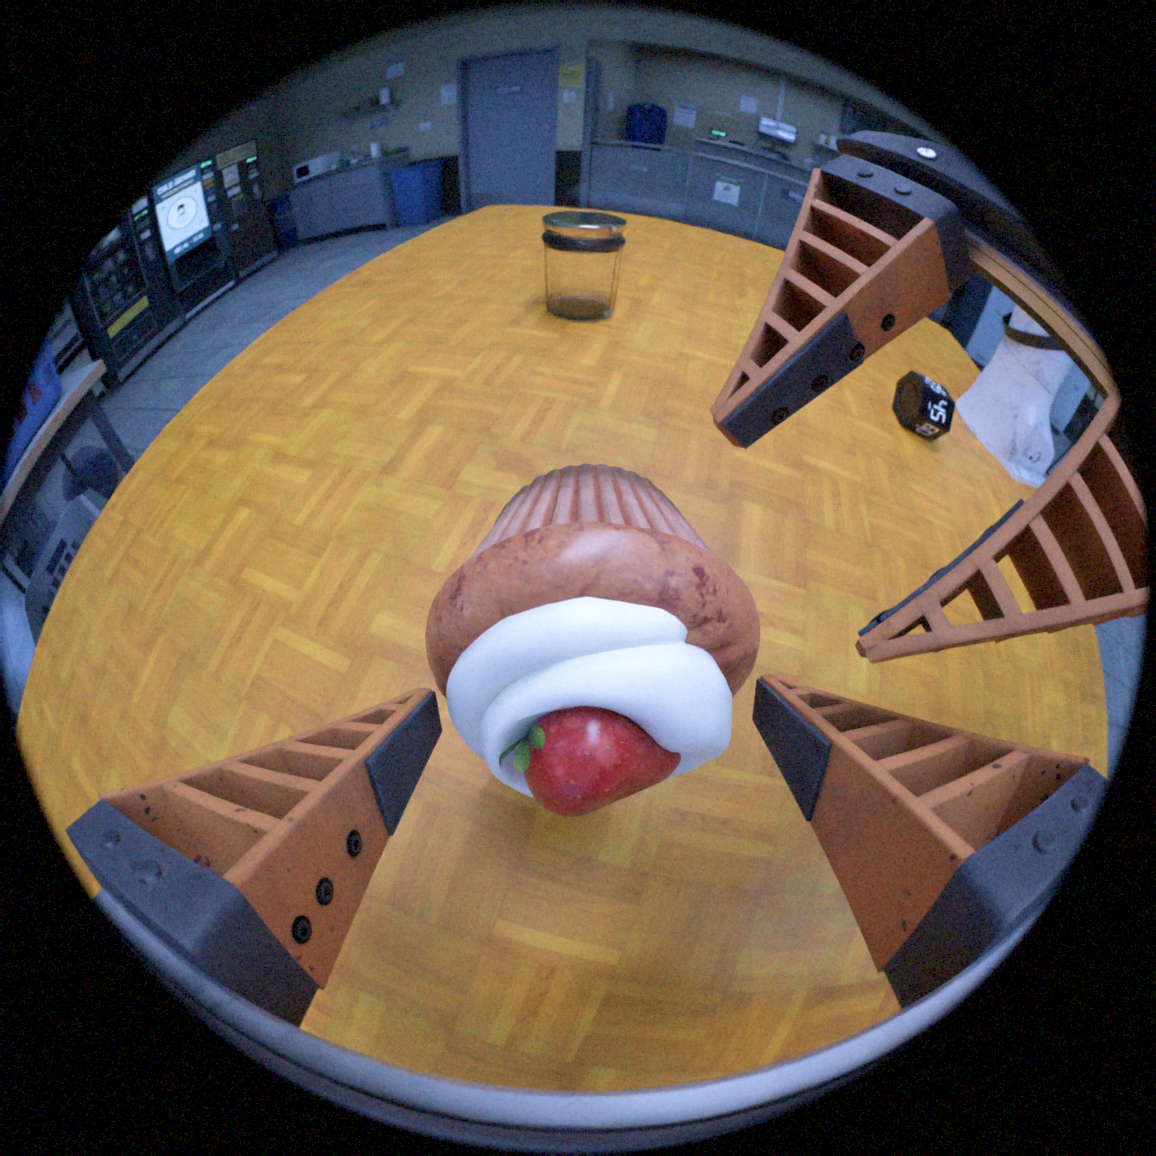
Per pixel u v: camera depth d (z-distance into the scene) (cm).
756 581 25.2
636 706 6.7
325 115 212.5
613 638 6.9
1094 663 21.0
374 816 6.3
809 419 34.6
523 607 7.2
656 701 6.7
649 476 29.3
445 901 15.7
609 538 7.3
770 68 184.1
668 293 47.6
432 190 303.0
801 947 14.0
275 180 278.7
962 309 234.0
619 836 17.8
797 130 270.8
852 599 24.8
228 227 230.1
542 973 14.0
